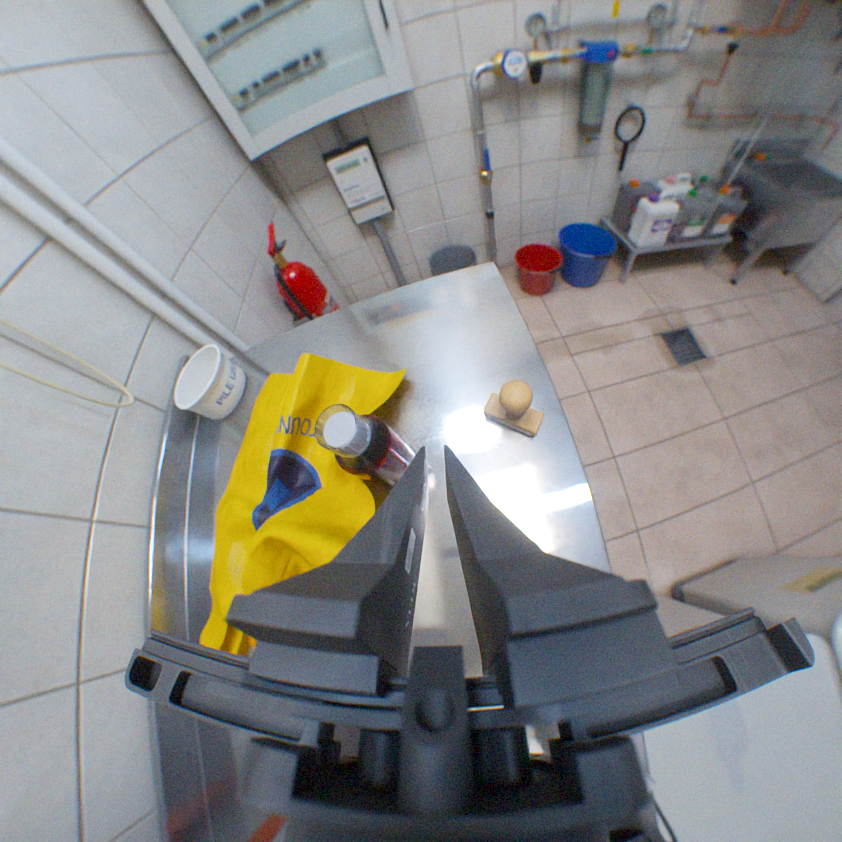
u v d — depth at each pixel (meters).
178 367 0.424
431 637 0.236
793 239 0.784
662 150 0.841
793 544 0.642
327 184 0.943
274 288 0.820
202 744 0.219
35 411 0.192
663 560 0.809
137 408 0.336
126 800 0.128
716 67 0.500
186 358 0.432
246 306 0.667
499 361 0.330
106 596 0.219
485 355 0.337
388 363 0.368
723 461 0.856
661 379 1.058
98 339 0.281
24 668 0.117
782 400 0.837
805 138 0.628
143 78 0.306
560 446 0.276
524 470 0.277
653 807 0.114
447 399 0.328
